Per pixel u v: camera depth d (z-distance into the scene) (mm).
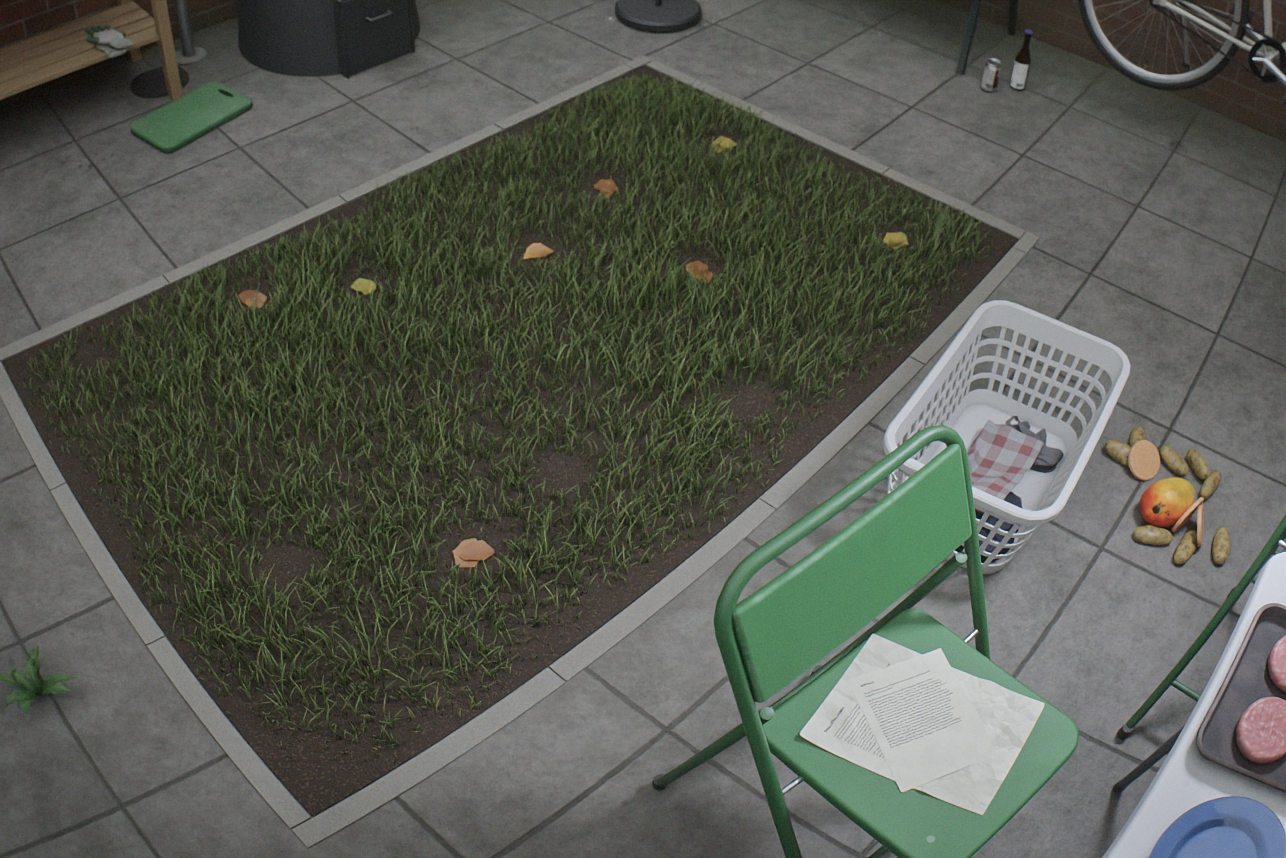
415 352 2398
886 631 1238
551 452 2124
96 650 1534
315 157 3161
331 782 1357
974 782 980
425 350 2406
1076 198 2960
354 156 3172
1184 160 3133
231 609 1682
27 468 1931
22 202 2860
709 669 1622
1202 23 2998
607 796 1372
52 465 1947
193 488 1898
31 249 2656
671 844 1277
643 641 1685
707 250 2751
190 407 2174
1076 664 1524
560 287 2578
